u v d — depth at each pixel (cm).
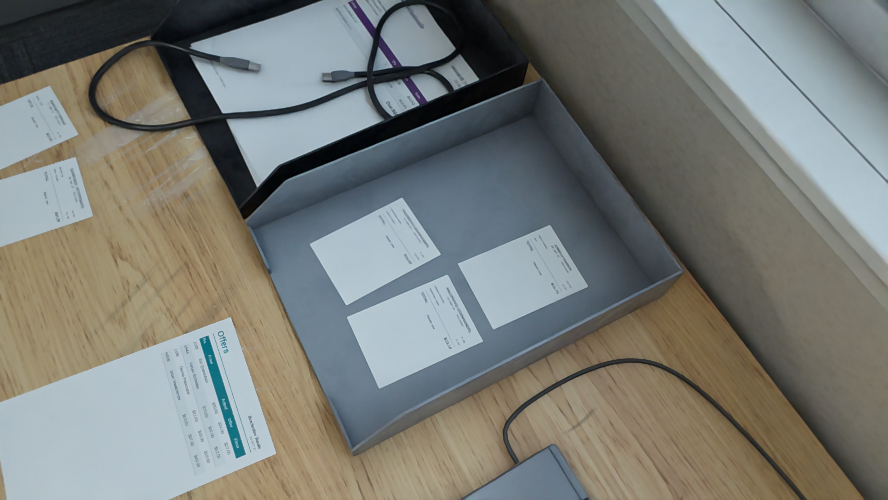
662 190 77.5
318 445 62.4
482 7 79.0
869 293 57.9
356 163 70.0
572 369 66.8
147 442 61.6
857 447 67.1
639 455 63.6
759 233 66.5
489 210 73.7
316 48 81.8
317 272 69.4
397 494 60.9
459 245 71.6
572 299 69.6
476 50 83.4
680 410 65.7
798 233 62.0
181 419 62.7
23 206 71.2
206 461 61.2
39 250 69.2
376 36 82.2
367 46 82.4
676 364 67.7
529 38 89.5
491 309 68.6
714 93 62.0
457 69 81.6
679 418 65.3
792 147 52.8
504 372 63.4
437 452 62.7
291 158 74.9
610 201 71.5
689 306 70.5
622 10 70.7
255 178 73.7
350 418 63.2
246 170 74.1
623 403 65.6
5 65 170.8
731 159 65.6
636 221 68.6
